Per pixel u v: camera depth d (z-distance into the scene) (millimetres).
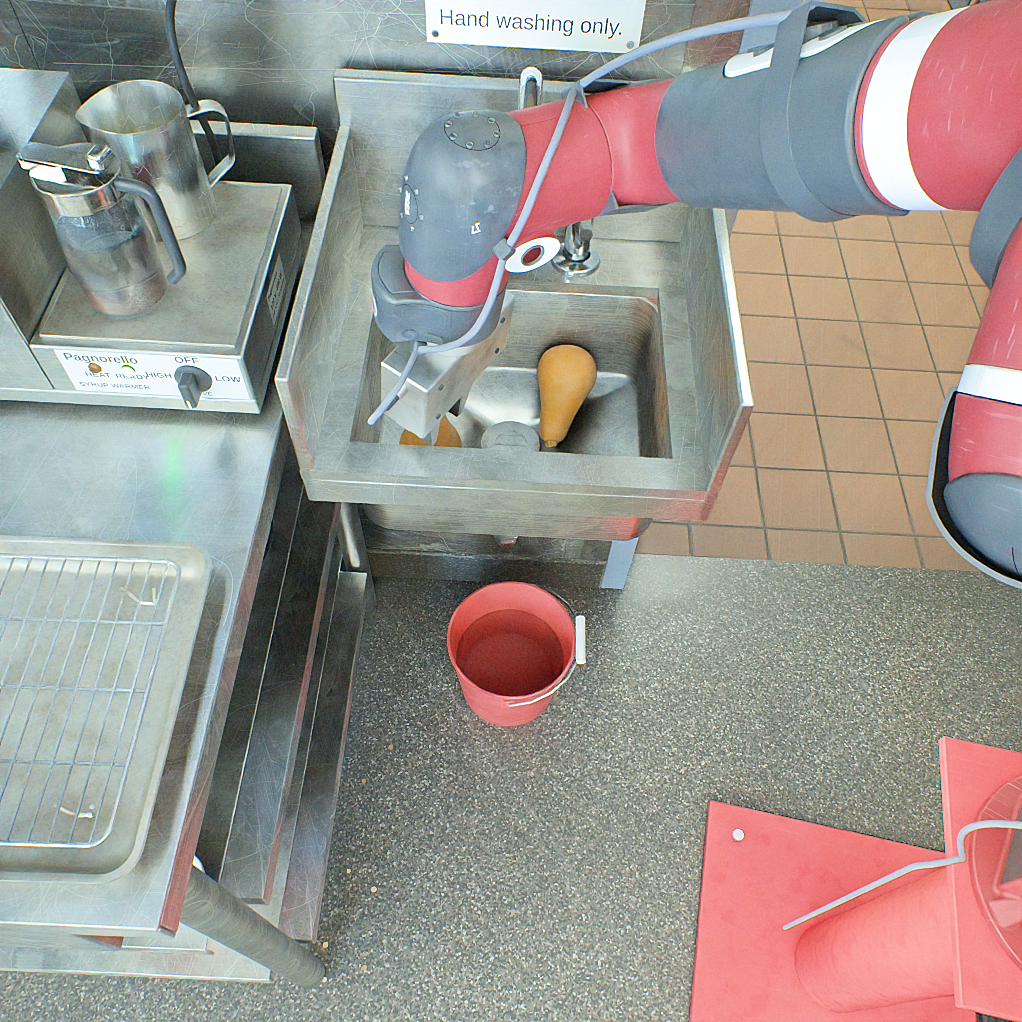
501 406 1001
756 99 466
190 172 738
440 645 1613
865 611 1687
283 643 1043
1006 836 793
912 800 1486
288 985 1296
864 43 408
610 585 1683
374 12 794
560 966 1324
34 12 806
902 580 1729
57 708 620
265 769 959
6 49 837
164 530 707
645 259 945
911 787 1498
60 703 622
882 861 1412
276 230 790
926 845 1445
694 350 855
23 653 642
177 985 1291
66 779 563
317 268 748
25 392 749
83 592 672
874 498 1840
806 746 1532
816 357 2065
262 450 756
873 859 1413
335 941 1332
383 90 825
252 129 849
